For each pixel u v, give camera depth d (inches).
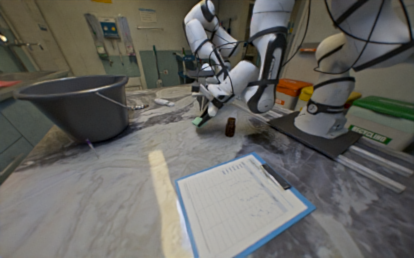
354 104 42.95
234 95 19.32
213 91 18.58
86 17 84.08
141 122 28.08
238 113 31.96
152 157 19.14
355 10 13.70
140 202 13.57
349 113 44.73
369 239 10.97
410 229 11.57
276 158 18.98
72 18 81.96
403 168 16.51
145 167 17.54
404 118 35.01
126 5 89.38
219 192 14.35
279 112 32.47
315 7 57.33
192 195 14.05
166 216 12.45
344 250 10.37
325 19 55.36
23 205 13.31
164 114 31.45
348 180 15.84
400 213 12.69
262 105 17.59
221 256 9.95
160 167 17.54
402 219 12.24
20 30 66.83
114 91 19.81
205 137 23.41
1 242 10.78
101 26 86.00
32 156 19.29
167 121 28.47
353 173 16.72
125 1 88.25
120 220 12.16
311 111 21.81
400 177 16.21
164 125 27.01
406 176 16.19
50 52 75.23
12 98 32.00
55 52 79.98
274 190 14.55
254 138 23.16
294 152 20.07
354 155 19.52
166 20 102.91
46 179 15.93
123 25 93.44
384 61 14.17
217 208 12.92
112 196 14.12
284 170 17.12
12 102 31.75
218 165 17.69
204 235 11.06
